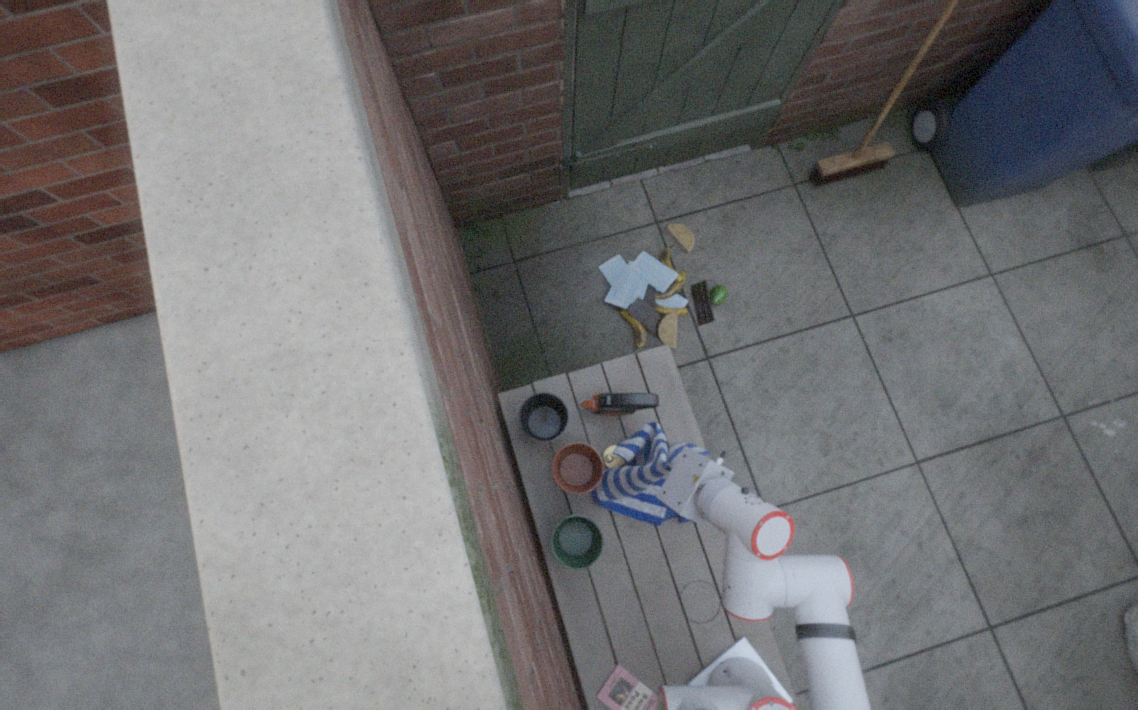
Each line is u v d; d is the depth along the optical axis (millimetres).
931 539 2098
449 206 2178
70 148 1405
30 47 1142
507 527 877
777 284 2317
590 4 1426
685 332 2270
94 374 2231
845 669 825
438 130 1740
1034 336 2274
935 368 2242
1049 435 2185
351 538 368
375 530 369
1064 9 1745
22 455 2160
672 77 1811
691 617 1336
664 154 2280
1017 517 2117
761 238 2362
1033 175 2126
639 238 2358
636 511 1380
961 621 2036
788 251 2350
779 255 2345
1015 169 2058
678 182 2417
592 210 2385
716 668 1292
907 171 2433
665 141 2146
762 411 2200
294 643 354
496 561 652
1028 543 2097
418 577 363
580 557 1340
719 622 1334
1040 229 2377
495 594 575
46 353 2249
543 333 2266
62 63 1193
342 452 380
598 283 2314
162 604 2045
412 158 1183
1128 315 2295
